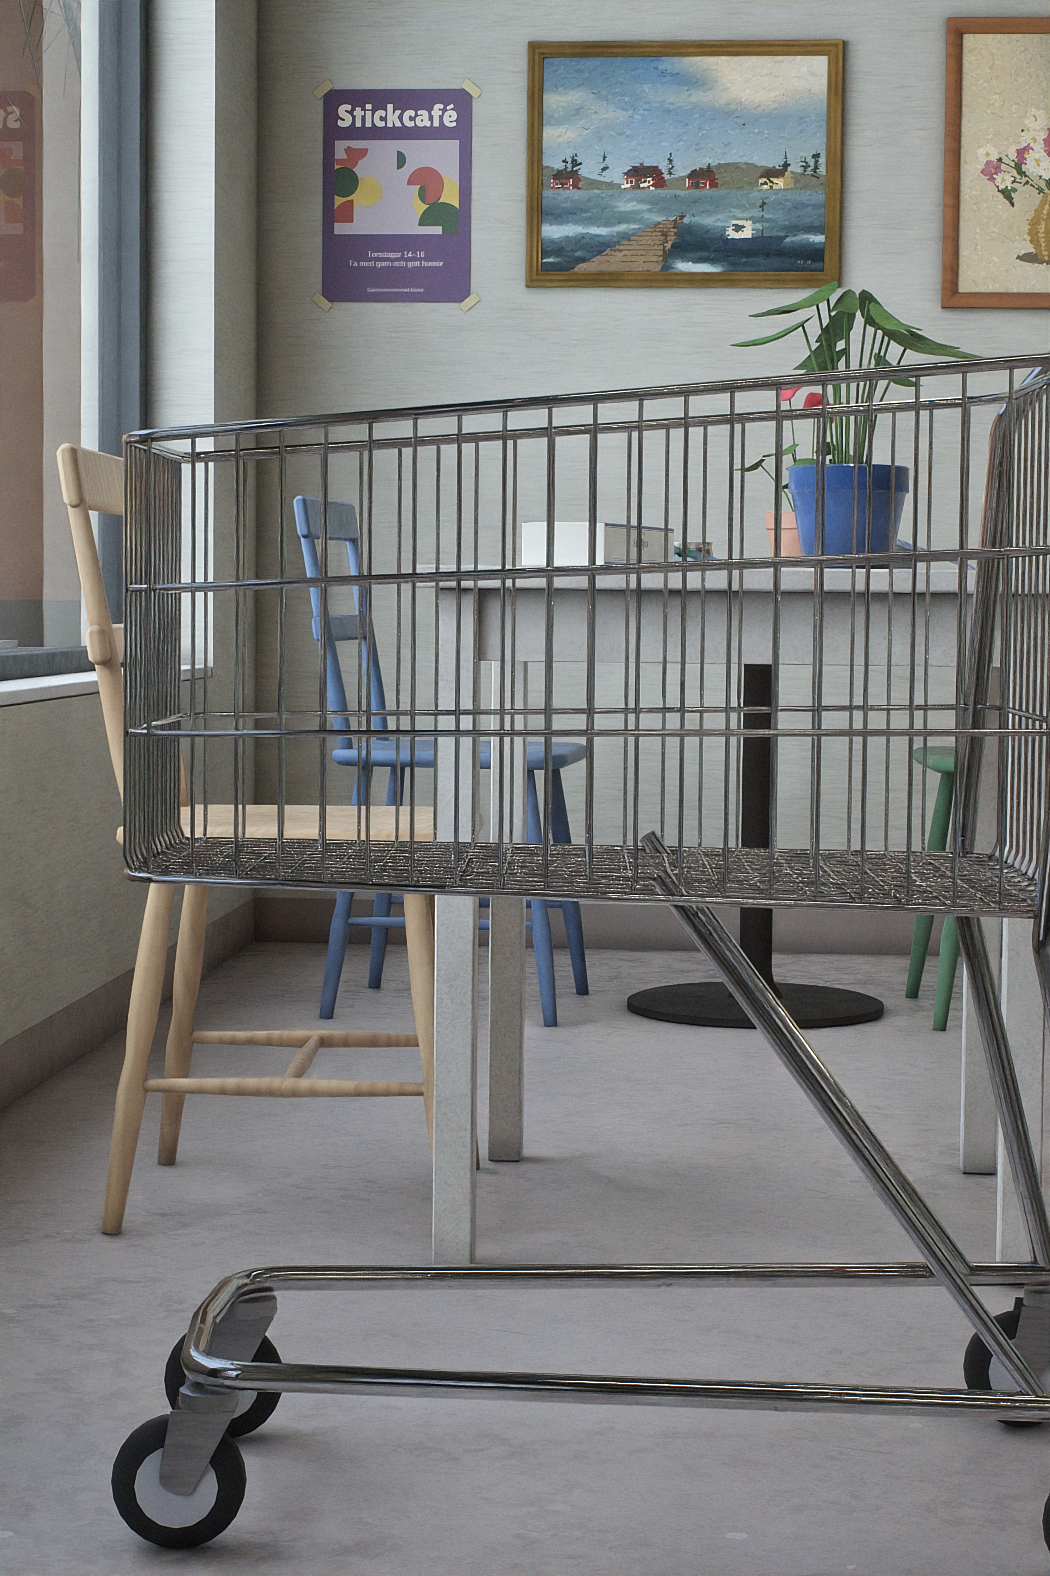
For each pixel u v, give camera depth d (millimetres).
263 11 5756
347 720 4825
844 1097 2447
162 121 5336
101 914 4525
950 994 4758
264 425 2063
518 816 3594
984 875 2318
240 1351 2407
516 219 5739
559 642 2996
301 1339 2752
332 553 5813
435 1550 2149
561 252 5729
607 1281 2445
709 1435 2451
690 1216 3315
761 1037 4667
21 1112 3931
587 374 5746
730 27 5679
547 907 5126
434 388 5774
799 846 5770
